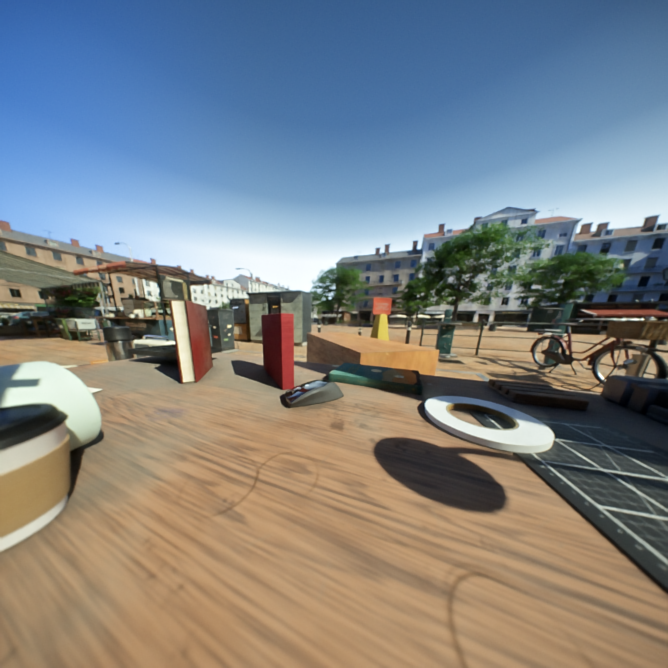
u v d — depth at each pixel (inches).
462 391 15.51
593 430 9.97
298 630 3.43
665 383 12.10
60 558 4.40
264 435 9.19
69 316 251.24
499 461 7.72
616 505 5.84
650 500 6.03
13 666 3.04
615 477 6.91
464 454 8.10
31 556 4.43
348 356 33.80
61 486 5.23
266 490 6.24
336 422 10.47
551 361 126.55
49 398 6.38
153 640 3.30
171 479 6.60
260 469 7.10
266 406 12.26
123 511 5.49
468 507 5.78
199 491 6.16
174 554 4.51
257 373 19.69
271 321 16.41
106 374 18.49
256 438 8.95
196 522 5.22
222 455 7.80
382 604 3.77
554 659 3.18
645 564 4.41
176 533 4.95
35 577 4.07
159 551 4.56
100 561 4.36
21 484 4.42
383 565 4.37
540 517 5.51
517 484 6.63
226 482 6.52
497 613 3.68
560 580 4.16
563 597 3.91
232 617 3.57
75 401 6.85
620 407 12.99
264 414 11.22
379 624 3.52
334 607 3.72
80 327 199.60
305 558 4.47
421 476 6.91
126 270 142.16
